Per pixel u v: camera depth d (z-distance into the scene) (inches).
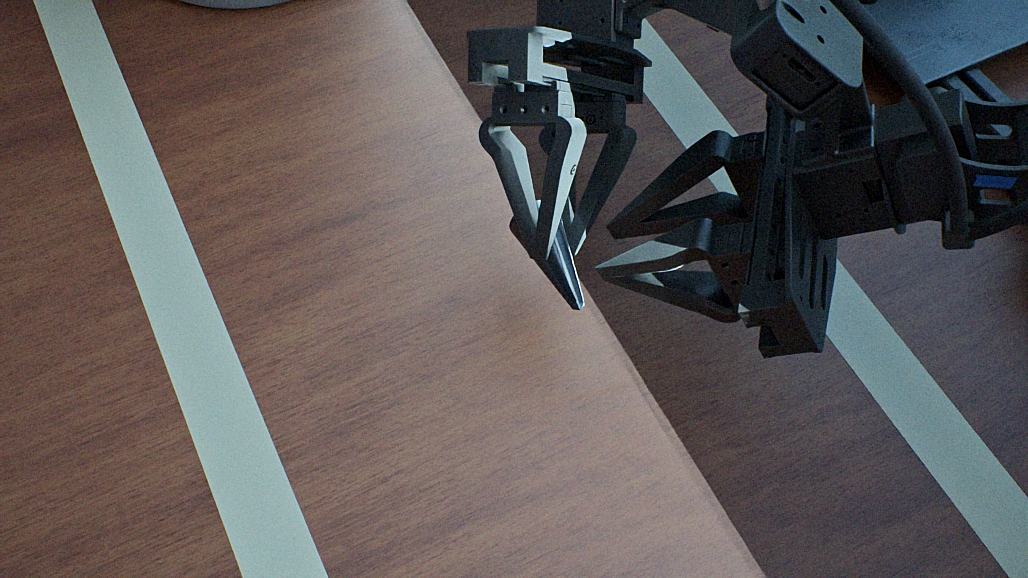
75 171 24.07
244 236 23.08
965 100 15.91
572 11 19.12
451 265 22.72
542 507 19.56
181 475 19.80
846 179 15.71
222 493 19.60
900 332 21.93
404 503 19.56
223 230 23.16
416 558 18.96
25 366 21.10
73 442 20.16
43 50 26.33
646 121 25.28
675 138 24.97
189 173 24.09
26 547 18.95
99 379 20.96
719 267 16.56
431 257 22.83
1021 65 26.62
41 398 20.69
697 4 17.51
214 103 25.38
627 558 19.02
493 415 20.65
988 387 21.20
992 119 15.96
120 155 24.36
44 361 21.17
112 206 23.49
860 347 21.69
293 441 20.25
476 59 17.57
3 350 21.31
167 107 25.27
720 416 20.72
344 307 22.05
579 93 19.74
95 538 19.07
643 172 24.34
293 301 22.11
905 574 18.94
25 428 20.31
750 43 13.96
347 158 24.44
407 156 24.50
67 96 25.43
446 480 19.84
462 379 21.10
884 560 19.08
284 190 23.85
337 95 25.60
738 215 18.96
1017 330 22.00
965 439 20.51
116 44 26.50
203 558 18.89
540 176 24.22
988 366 21.49
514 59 17.19
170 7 27.33
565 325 21.88
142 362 21.20
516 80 17.21
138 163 24.23
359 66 26.19
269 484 19.72
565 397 20.90
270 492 19.63
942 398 21.03
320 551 19.00
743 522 19.46
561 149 18.30
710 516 19.51
